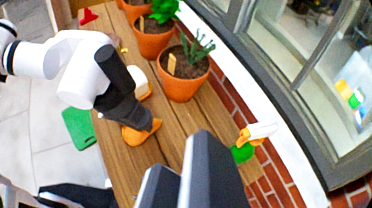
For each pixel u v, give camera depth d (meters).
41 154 1.147
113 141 0.522
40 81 1.522
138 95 0.590
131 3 0.756
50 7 1.296
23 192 0.304
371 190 0.208
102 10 0.910
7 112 1.266
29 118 1.291
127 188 0.452
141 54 0.715
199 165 0.058
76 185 0.942
